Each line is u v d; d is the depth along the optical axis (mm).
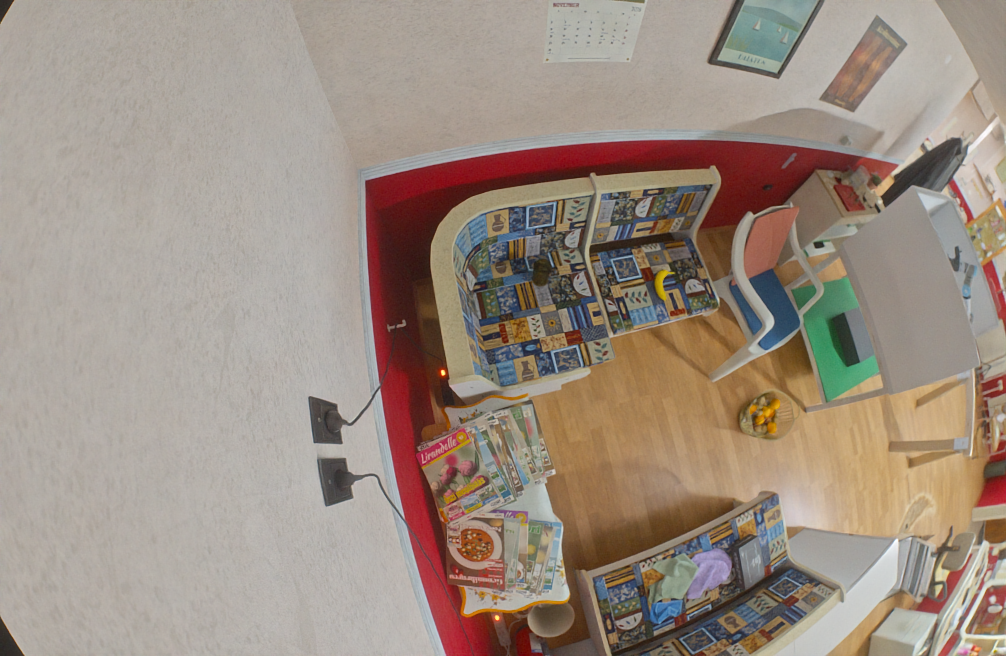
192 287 286
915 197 849
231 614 190
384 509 726
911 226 915
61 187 95
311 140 694
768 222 1347
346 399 698
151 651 77
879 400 1878
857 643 1125
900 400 1877
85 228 131
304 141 651
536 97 1023
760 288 1643
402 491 903
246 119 404
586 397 1858
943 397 1883
